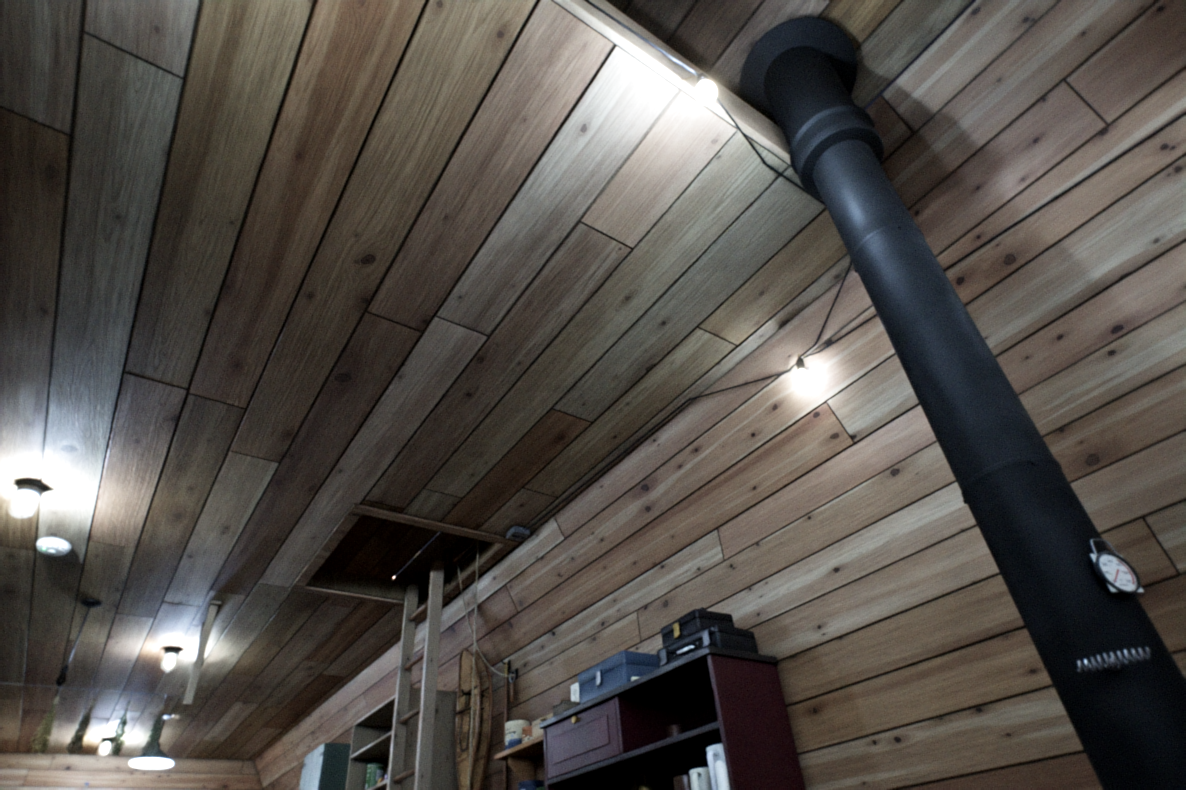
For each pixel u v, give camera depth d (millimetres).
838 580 2102
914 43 1916
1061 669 949
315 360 2288
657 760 2298
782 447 2388
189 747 6481
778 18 1915
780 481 2410
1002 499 1076
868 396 2154
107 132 1604
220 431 2564
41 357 2181
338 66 1524
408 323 2184
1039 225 1784
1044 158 1761
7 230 1797
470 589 3883
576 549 3208
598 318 2230
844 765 1907
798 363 2250
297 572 3588
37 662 4368
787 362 2336
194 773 6798
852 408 2195
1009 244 1837
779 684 2156
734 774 1860
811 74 1825
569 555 3248
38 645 4138
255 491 2920
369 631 4368
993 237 1855
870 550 2040
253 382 2356
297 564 3512
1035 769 1527
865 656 1952
